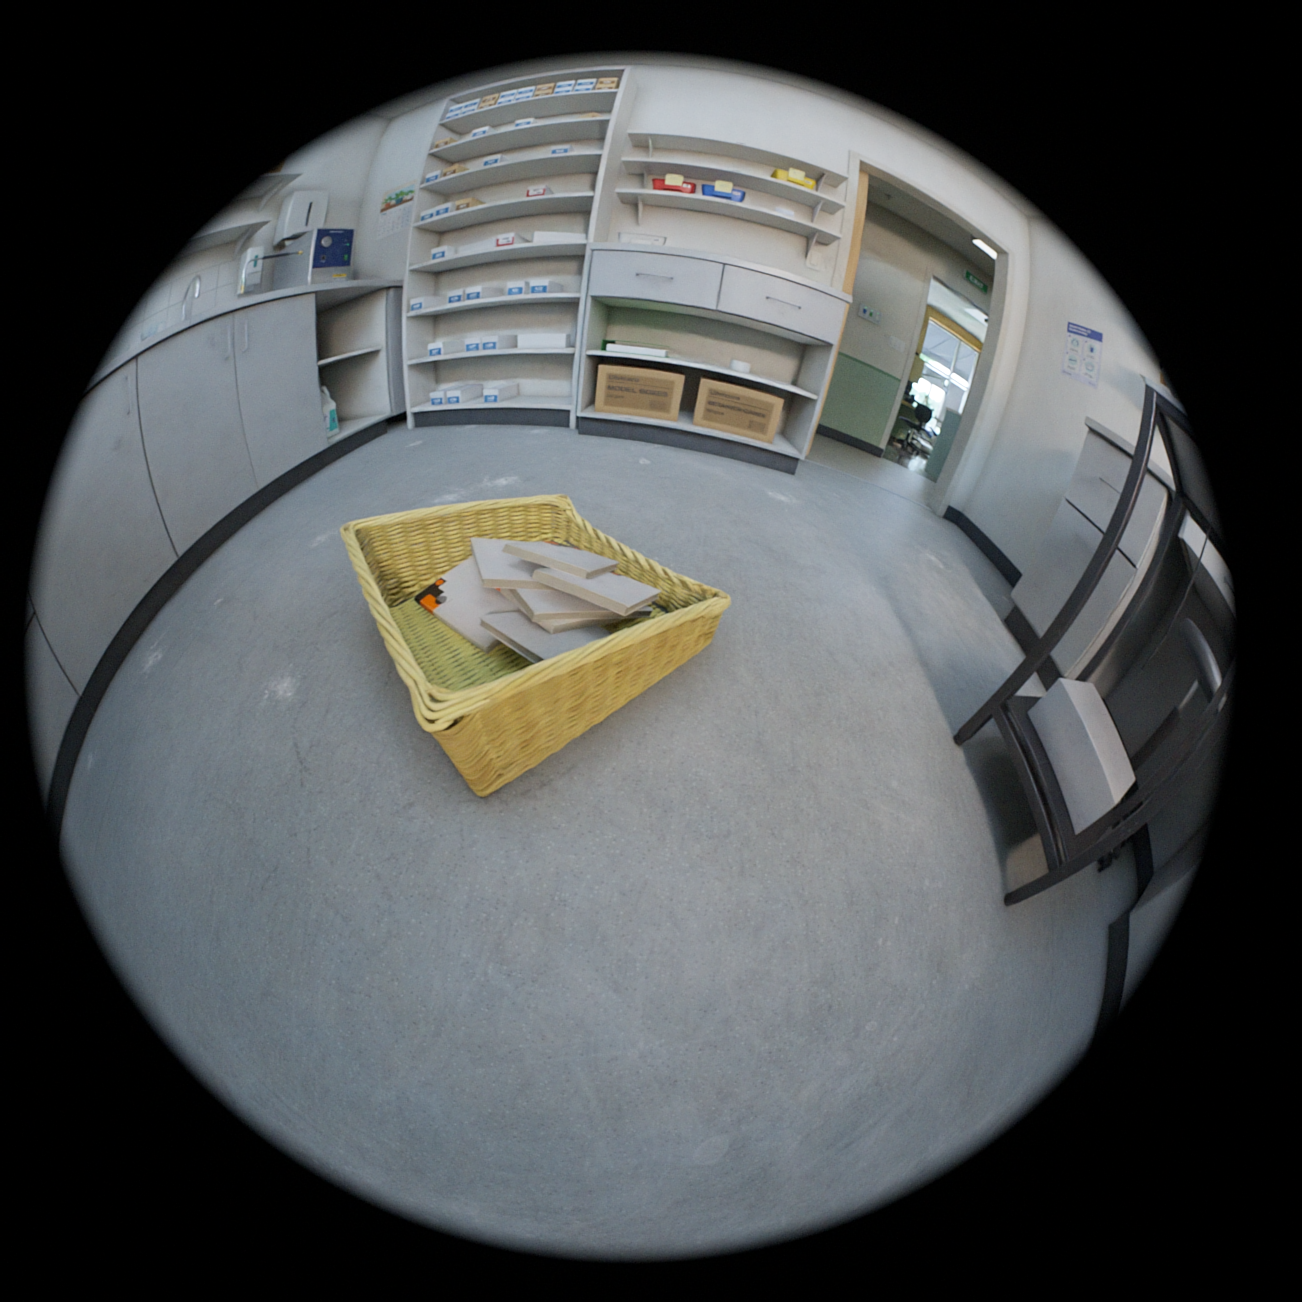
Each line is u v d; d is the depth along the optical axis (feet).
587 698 1.516
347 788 1.296
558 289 3.892
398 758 1.449
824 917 1.164
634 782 1.543
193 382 1.052
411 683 0.991
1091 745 0.860
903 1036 0.699
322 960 0.767
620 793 1.502
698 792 1.538
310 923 0.853
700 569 2.704
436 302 3.791
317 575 2.245
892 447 13.081
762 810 1.499
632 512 3.228
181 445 1.321
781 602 2.558
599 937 1.093
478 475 3.610
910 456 12.930
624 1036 0.833
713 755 1.671
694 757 1.655
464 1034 0.746
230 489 2.301
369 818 1.236
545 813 1.401
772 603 2.533
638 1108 0.611
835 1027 0.812
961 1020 0.647
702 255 2.696
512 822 1.355
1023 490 3.669
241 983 0.483
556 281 3.952
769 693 1.963
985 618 3.095
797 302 2.954
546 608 1.711
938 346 15.856
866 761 1.709
